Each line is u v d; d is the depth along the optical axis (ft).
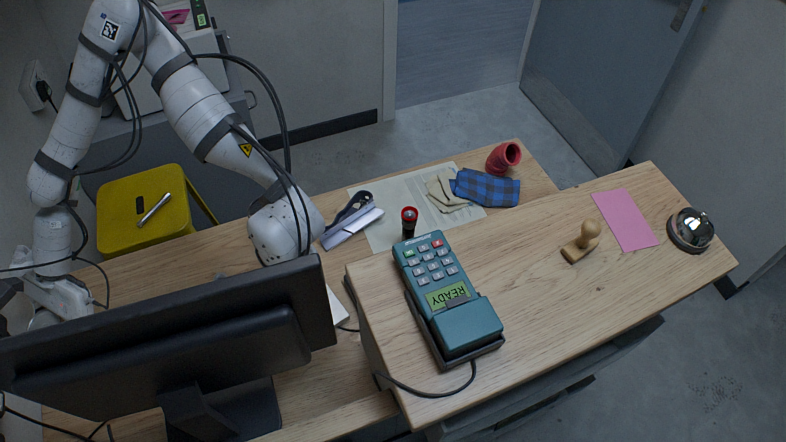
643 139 6.806
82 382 1.733
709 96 5.425
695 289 2.242
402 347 2.033
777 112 4.567
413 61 9.082
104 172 4.630
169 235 3.936
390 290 2.201
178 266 3.315
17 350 1.527
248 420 2.657
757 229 5.281
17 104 3.511
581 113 7.219
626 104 6.229
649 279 2.270
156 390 2.093
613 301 2.192
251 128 5.047
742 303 6.011
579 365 3.263
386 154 7.505
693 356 5.539
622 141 6.542
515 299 2.189
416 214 3.180
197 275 3.277
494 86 8.688
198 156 2.190
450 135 7.821
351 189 3.798
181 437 2.568
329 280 3.295
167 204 4.108
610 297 2.205
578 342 2.062
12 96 3.438
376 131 7.823
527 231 2.430
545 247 2.373
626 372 5.423
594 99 6.826
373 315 2.121
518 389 3.155
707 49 5.210
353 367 2.922
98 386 1.823
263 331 1.903
